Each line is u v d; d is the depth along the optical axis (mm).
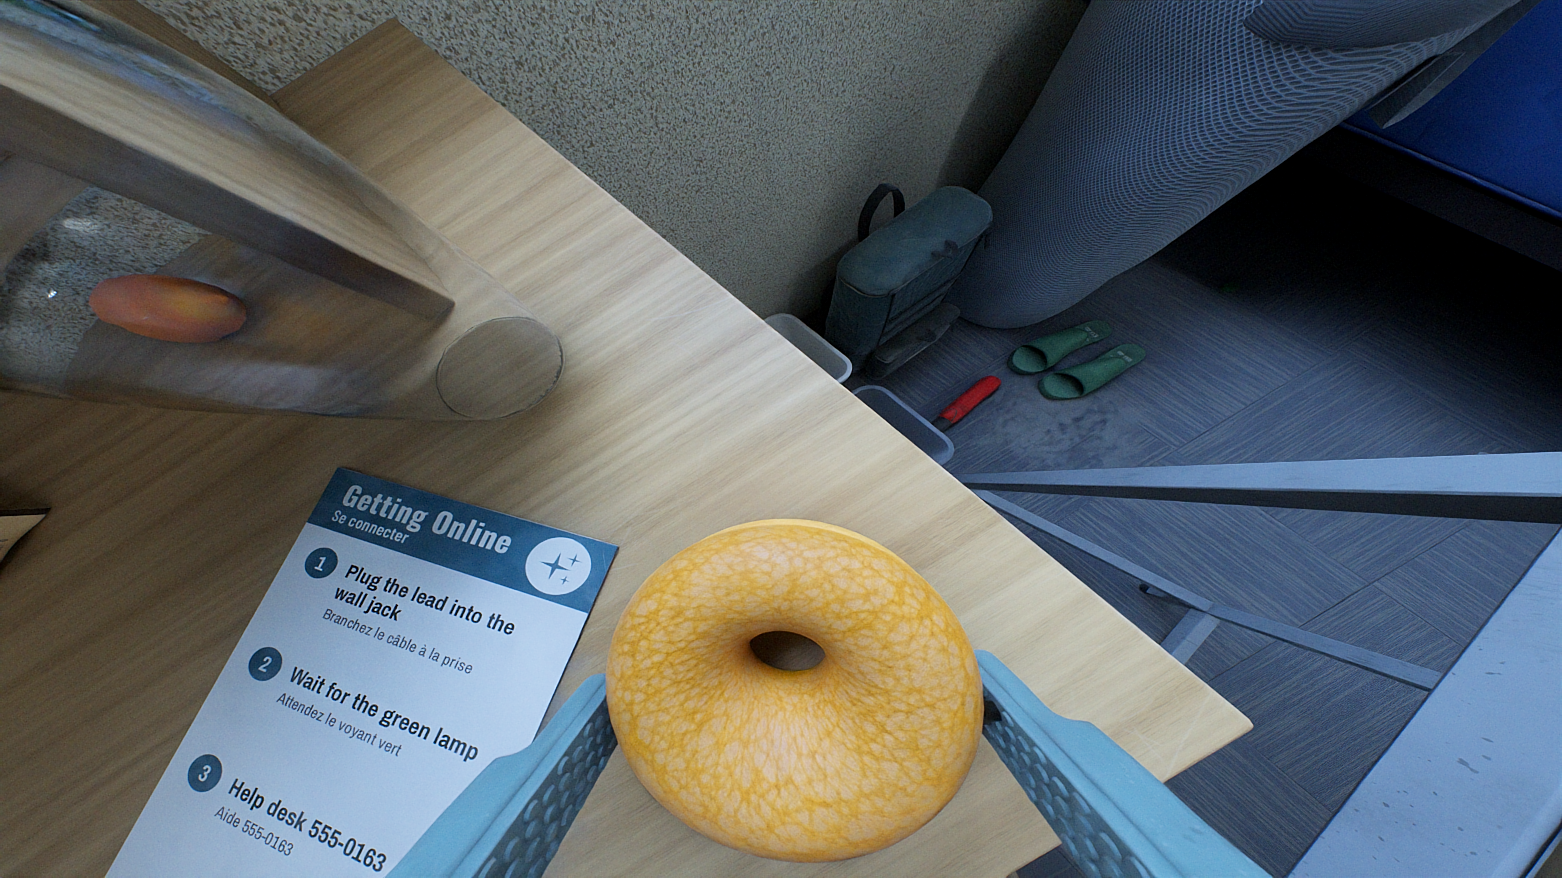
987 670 80
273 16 180
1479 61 408
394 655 120
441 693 116
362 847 110
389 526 130
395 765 113
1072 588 99
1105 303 853
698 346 130
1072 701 94
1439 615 661
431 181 165
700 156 363
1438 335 749
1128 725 92
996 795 93
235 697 125
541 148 160
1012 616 100
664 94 299
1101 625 97
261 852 113
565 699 112
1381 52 293
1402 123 469
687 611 73
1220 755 663
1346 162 526
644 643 73
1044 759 59
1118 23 350
